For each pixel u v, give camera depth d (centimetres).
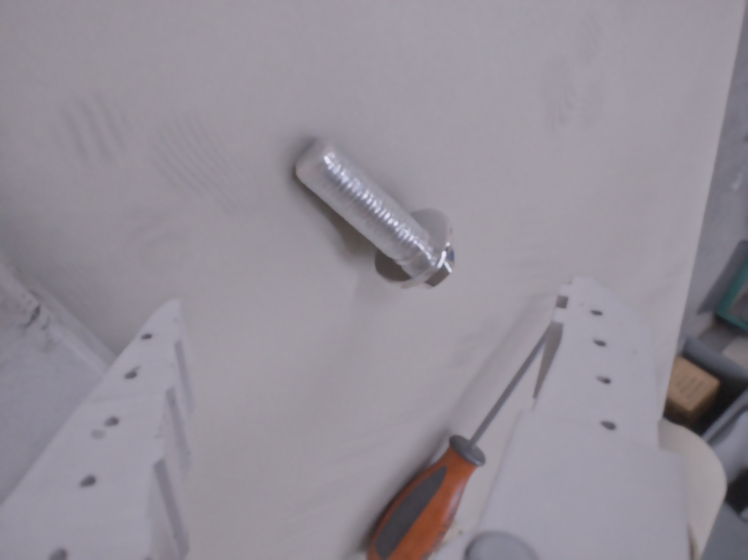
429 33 14.1
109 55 10.3
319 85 13.1
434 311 20.2
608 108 20.1
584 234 23.6
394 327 19.3
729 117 193.3
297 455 19.8
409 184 16.4
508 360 25.3
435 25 14.1
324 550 24.4
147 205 12.2
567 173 20.7
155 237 12.7
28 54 9.6
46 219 11.1
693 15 20.3
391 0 13.1
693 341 246.0
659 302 32.5
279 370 17.1
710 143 26.2
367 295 17.7
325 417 19.6
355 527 24.9
